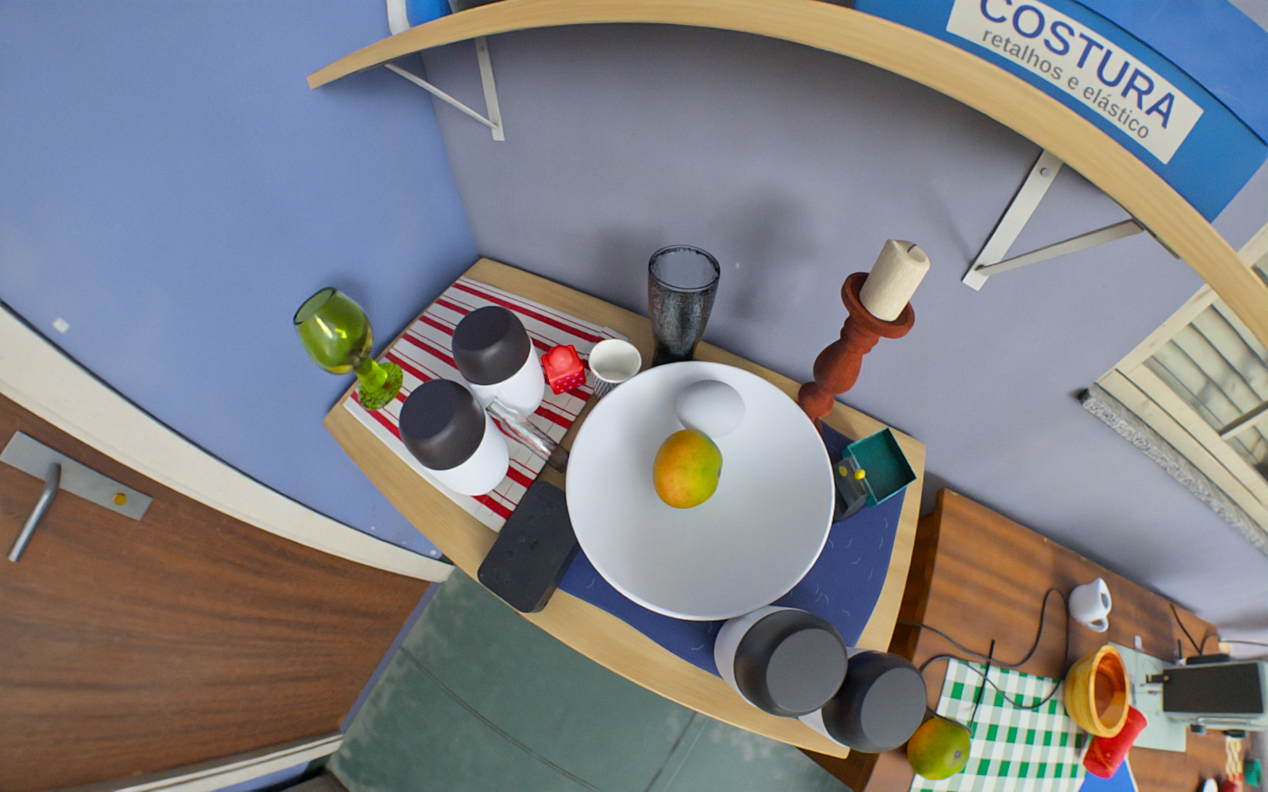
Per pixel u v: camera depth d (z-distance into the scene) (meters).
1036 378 0.276
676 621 0.324
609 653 0.305
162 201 0.152
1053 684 0.223
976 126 0.174
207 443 0.278
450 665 0.838
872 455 0.392
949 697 0.260
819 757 0.338
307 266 0.366
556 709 0.793
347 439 0.426
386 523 0.694
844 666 0.189
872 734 0.154
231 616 0.330
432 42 0.149
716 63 0.252
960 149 0.195
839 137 0.252
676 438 0.350
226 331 0.279
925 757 0.197
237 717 0.303
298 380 0.410
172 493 0.239
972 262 0.255
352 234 0.414
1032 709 0.212
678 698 0.278
